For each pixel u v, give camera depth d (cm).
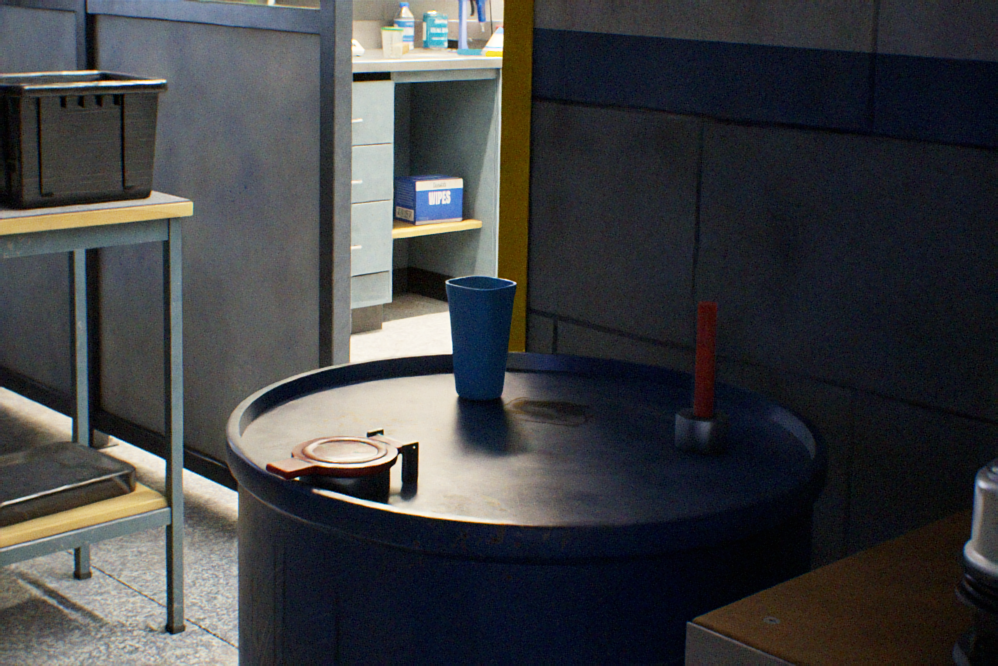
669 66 184.1
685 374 175.0
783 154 173.7
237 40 417.9
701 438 151.8
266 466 135.1
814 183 171.1
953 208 159.5
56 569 394.6
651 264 188.8
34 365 514.9
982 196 157.1
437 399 167.8
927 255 162.1
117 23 459.8
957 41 157.6
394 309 693.7
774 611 111.4
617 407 167.0
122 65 459.9
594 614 129.2
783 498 136.2
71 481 347.7
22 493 339.2
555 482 142.5
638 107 188.4
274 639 140.5
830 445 172.8
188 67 435.6
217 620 367.6
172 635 358.9
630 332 192.6
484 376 166.4
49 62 490.2
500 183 205.4
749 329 179.2
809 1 169.6
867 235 167.0
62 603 374.5
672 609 131.4
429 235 715.5
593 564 128.4
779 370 177.2
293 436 153.5
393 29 637.5
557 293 200.5
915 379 164.4
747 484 143.6
